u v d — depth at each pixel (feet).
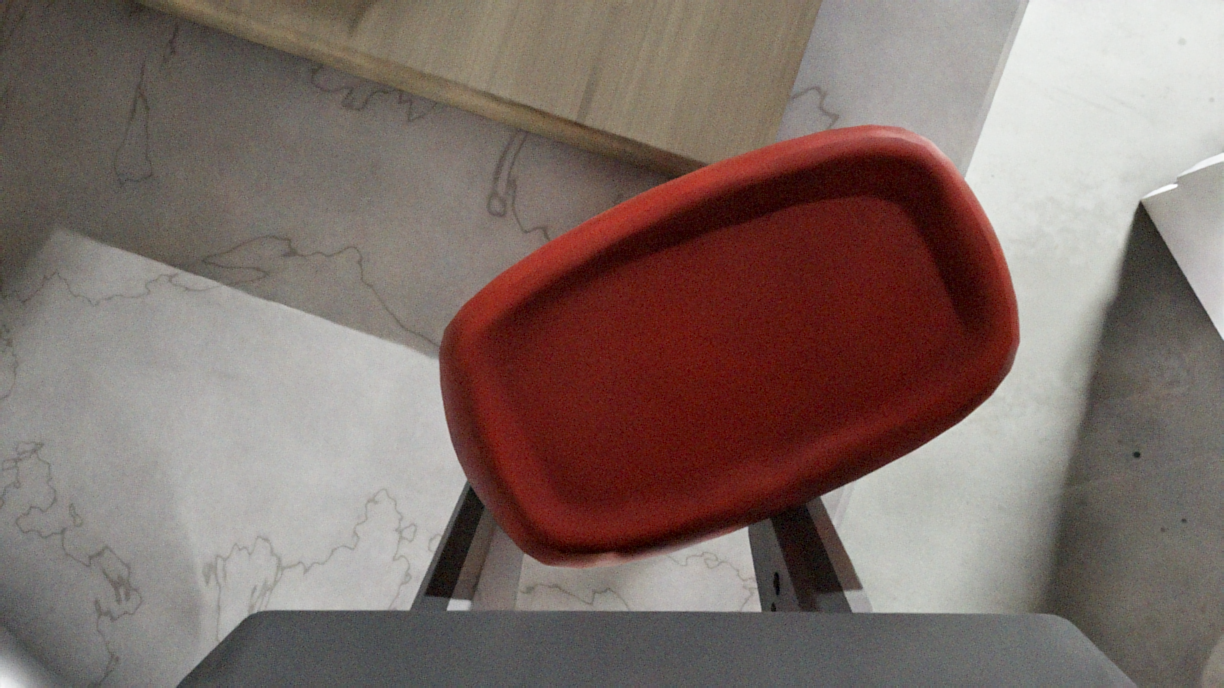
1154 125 3.611
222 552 0.895
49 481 0.906
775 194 0.338
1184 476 3.576
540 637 0.275
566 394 0.341
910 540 3.626
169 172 0.906
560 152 0.886
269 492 0.894
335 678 0.261
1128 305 3.601
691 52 0.809
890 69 0.871
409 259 0.892
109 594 0.900
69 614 0.902
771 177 0.336
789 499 0.337
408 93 0.895
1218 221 3.243
